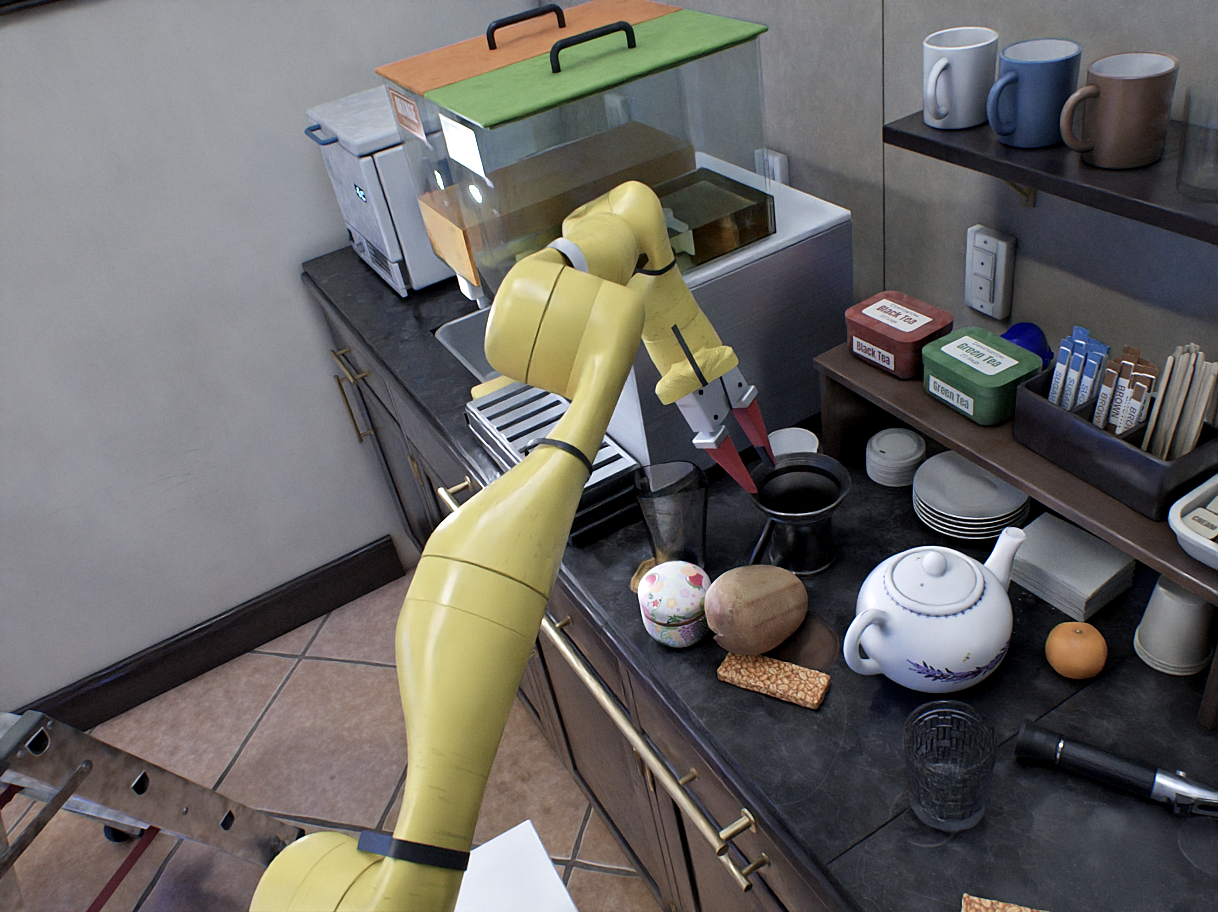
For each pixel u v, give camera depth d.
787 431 1.364
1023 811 0.950
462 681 0.624
